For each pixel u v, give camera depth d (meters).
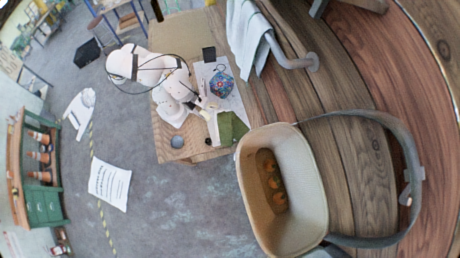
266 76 0.678
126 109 1.768
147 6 2.398
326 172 0.405
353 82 0.249
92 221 1.316
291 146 0.570
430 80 0.087
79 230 1.232
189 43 1.018
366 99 0.227
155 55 0.478
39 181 1.144
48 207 0.934
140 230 1.369
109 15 2.380
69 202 1.335
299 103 0.480
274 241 0.486
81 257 1.076
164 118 0.807
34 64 2.087
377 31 0.155
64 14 2.748
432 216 0.068
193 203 1.507
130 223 1.382
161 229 1.397
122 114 1.747
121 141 1.652
